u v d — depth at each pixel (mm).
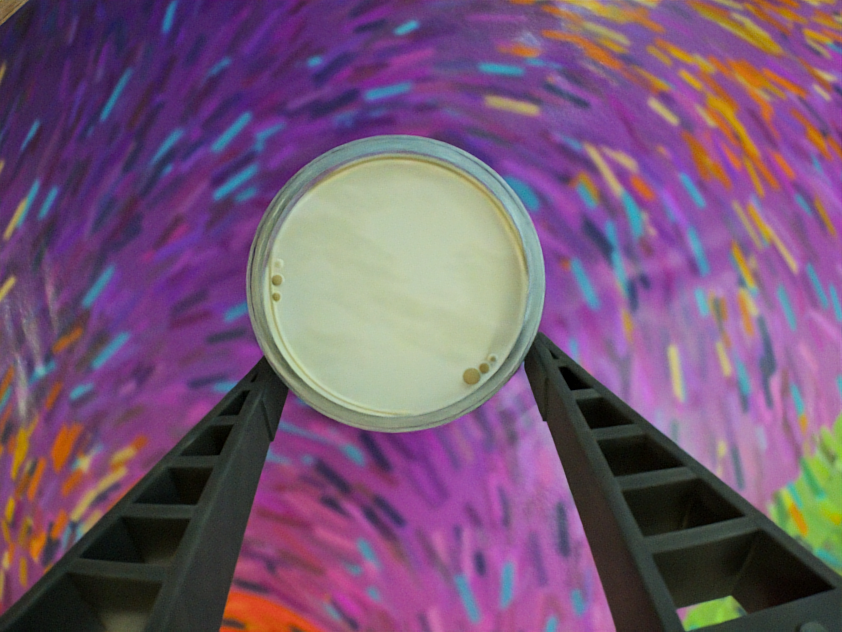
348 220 137
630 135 255
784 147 254
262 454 125
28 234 256
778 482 242
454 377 134
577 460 104
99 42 263
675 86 256
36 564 243
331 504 245
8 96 262
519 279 135
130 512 90
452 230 136
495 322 135
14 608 66
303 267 136
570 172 254
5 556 244
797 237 250
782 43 258
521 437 246
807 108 255
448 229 136
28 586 243
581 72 257
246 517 109
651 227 252
